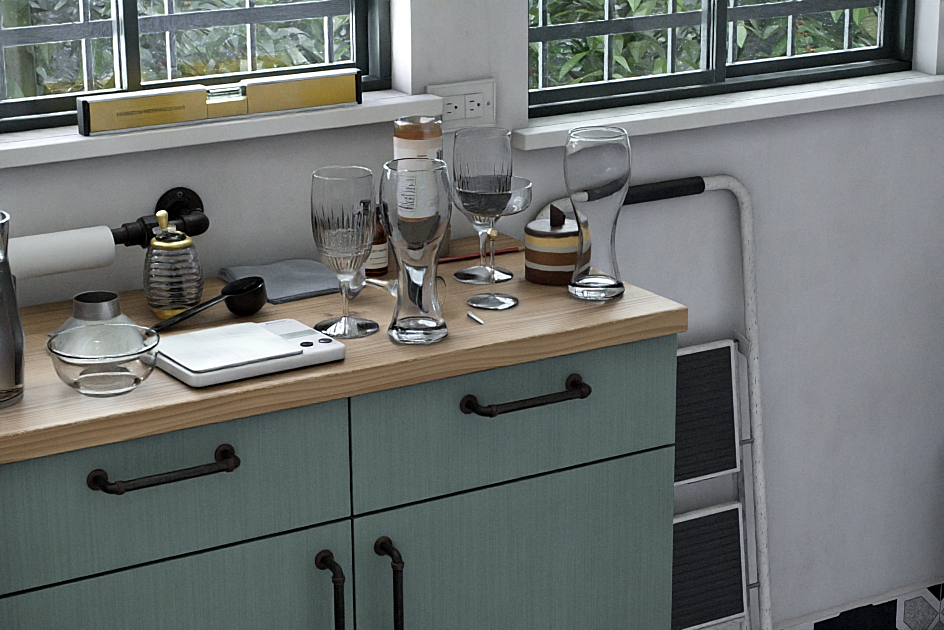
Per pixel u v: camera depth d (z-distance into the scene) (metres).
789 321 3.536
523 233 3.209
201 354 2.524
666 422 2.848
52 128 2.831
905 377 3.711
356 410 2.585
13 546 2.388
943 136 3.618
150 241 2.737
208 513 2.511
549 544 2.794
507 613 2.785
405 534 2.668
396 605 2.635
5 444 2.329
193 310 2.719
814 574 3.711
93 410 2.403
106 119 2.788
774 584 3.666
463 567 2.728
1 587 2.393
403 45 3.045
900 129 3.562
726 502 3.561
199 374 2.467
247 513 2.539
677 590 3.411
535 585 2.798
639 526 2.868
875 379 3.673
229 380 2.489
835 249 3.551
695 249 3.393
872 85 3.483
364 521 2.630
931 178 3.627
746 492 3.579
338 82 2.956
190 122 2.851
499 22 3.096
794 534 3.662
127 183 2.850
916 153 3.594
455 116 3.083
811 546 3.690
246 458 2.520
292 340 2.593
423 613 2.713
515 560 2.770
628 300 2.821
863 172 3.542
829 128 3.479
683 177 3.344
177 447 2.467
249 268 2.937
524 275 2.945
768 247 3.472
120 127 2.801
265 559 2.568
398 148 2.859
